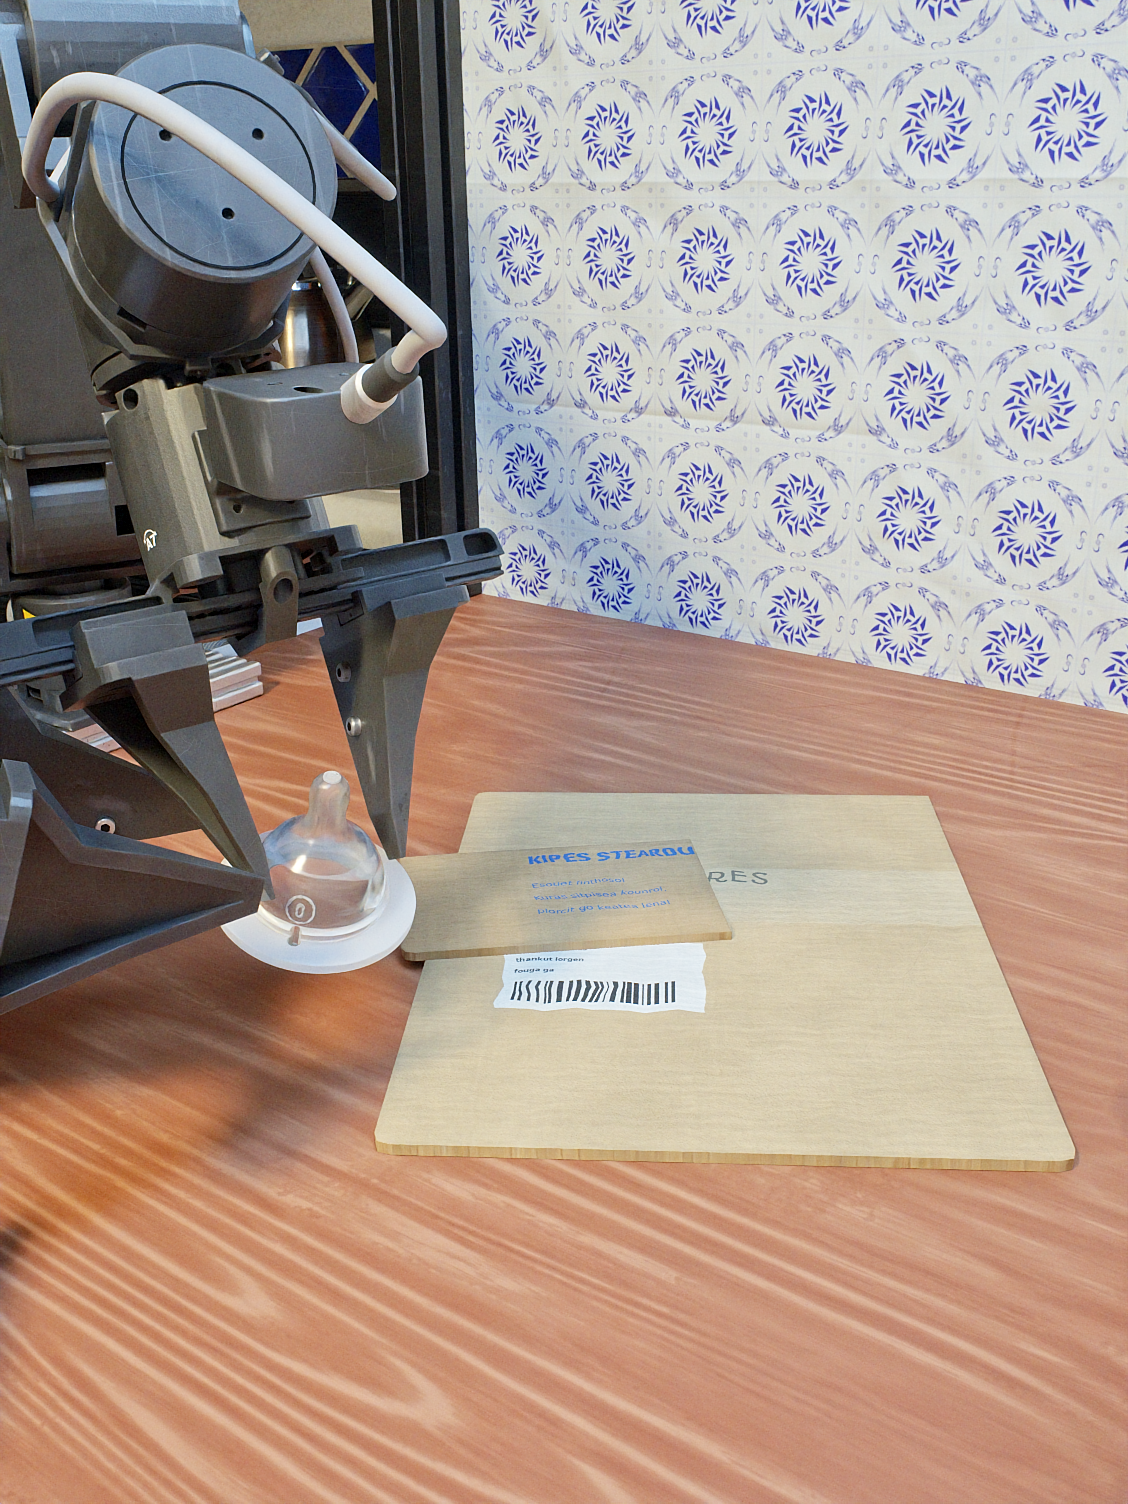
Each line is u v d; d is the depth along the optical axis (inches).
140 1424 14.44
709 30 33.12
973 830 26.81
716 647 37.16
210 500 16.74
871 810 27.31
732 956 22.39
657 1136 18.29
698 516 37.17
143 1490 13.72
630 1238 16.81
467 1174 17.93
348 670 18.82
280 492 14.39
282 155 15.00
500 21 36.20
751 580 36.83
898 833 26.36
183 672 16.23
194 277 14.59
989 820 27.20
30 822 14.83
